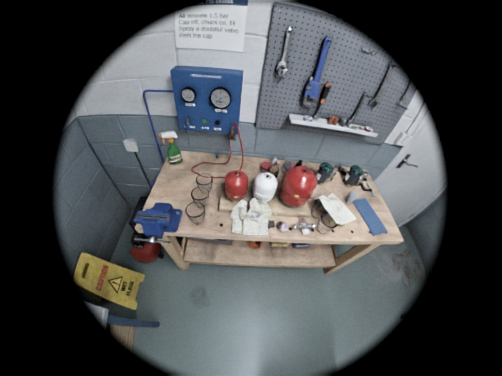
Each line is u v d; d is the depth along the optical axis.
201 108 0.874
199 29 0.665
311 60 0.751
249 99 0.933
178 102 0.845
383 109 0.915
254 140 1.146
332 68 0.773
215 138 1.130
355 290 1.541
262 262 1.394
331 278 1.601
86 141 1.090
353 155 1.223
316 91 0.828
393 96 0.846
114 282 1.102
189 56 0.759
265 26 0.664
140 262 1.493
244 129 1.079
